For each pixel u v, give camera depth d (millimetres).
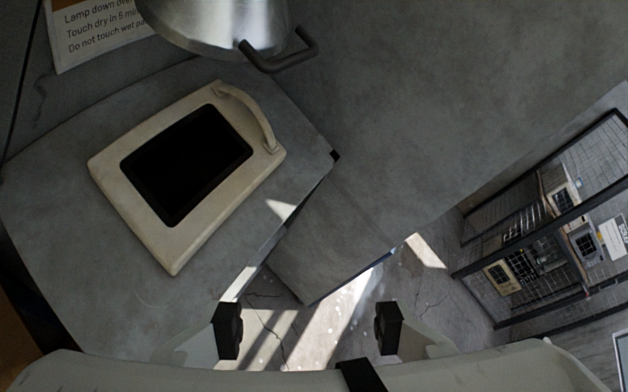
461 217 3137
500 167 635
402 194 805
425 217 815
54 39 222
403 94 640
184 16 204
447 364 82
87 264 304
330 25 610
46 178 284
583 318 2173
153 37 422
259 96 666
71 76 295
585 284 1950
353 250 1038
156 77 487
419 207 805
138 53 412
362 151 780
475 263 2353
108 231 342
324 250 1116
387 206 853
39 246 254
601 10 366
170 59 509
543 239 2894
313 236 1096
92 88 354
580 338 2114
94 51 305
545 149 2383
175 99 504
